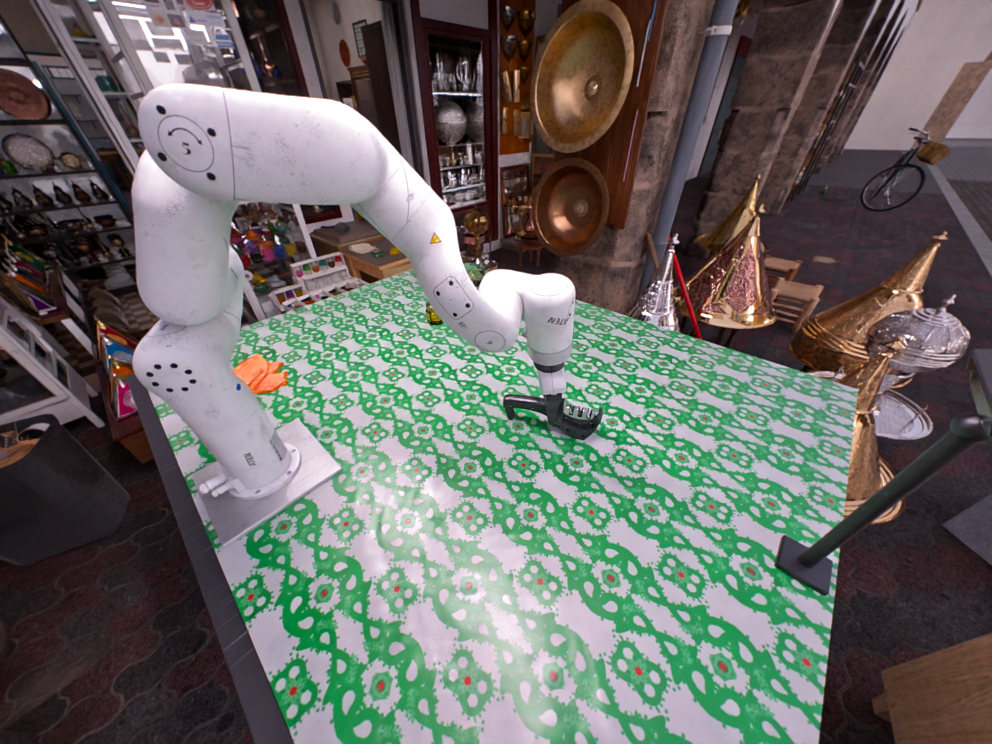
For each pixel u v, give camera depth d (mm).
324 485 630
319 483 625
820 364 1788
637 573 499
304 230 2287
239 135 286
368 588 490
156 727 980
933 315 1247
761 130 3190
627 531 549
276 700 400
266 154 295
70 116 5375
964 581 1239
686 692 396
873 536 1373
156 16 1516
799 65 2863
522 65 3532
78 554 1378
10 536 1242
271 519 578
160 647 1128
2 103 2657
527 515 575
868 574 1262
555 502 593
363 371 912
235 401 514
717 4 1222
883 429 1422
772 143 3214
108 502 1429
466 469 652
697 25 1266
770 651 425
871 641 1105
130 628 1172
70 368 2039
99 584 1288
